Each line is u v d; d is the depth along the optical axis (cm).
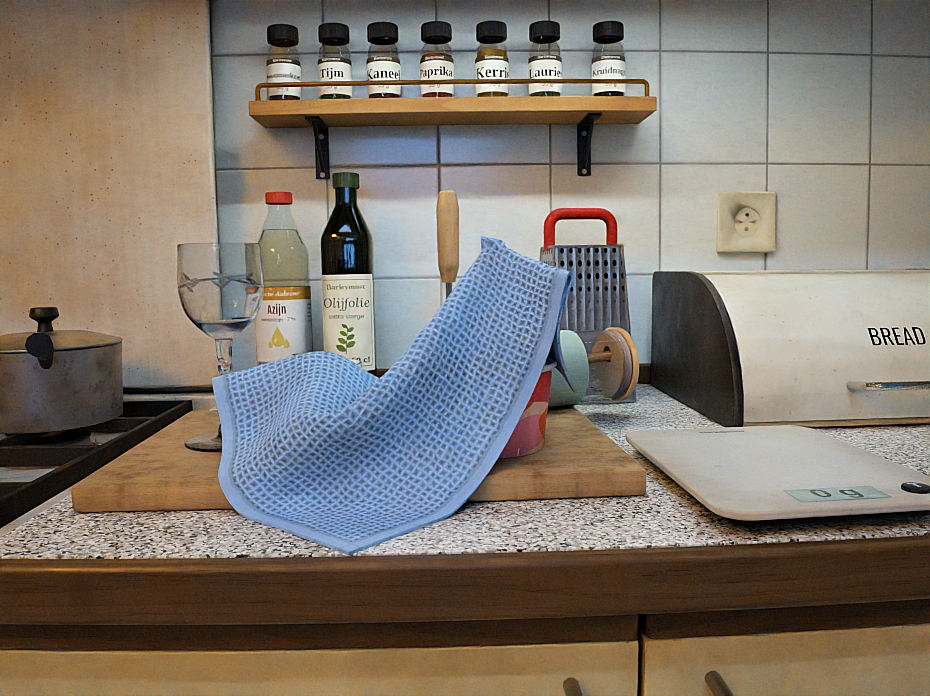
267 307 87.7
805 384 69.5
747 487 46.3
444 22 88.9
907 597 41.1
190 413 73.0
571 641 43.0
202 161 90.4
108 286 91.8
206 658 42.5
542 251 89.2
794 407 69.3
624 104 87.8
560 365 54.4
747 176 97.7
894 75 96.6
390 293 98.2
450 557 40.6
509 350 52.5
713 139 97.0
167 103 89.5
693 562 40.4
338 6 93.8
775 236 97.8
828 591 40.9
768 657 43.5
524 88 95.6
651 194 97.6
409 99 87.1
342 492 48.9
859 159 97.8
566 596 40.5
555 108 87.7
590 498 50.5
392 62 89.2
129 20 88.2
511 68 95.3
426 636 42.6
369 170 96.3
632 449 63.9
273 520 46.2
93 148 89.9
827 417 69.4
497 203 97.2
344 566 40.0
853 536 42.1
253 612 40.1
